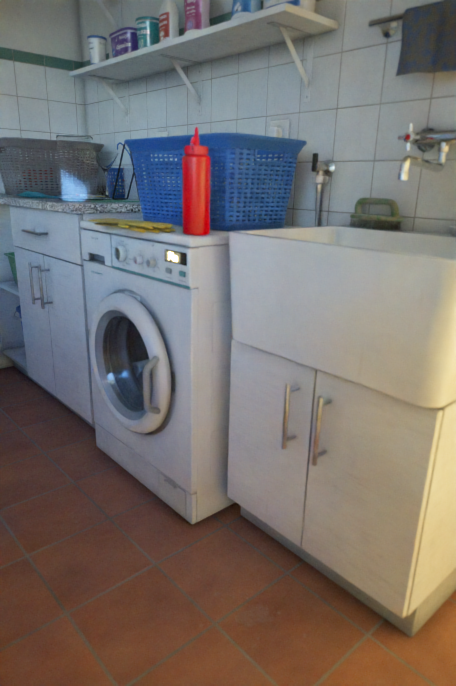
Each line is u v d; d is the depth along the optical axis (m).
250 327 1.228
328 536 1.193
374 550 1.095
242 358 1.304
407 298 0.891
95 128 2.580
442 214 1.327
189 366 1.319
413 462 0.978
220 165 1.319
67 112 2.568
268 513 1.348
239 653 1.090
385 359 0.956
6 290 2.574
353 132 1.477
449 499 1.072
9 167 2.207
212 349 1.345
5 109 2.376
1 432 2.007
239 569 1.328
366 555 1.115
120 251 1.425
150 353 1.366
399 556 1.047
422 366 0.901
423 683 1.035
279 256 1.100
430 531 1.044
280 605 1.218
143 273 1.389
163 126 2.151
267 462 1.310
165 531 1.465
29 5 2.333
